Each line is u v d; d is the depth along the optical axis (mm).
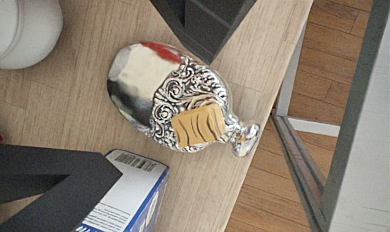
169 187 277
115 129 274
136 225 186
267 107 246
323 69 1040
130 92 238
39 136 290
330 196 363
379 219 333
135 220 184
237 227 1226
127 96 240
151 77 230
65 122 282
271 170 1149
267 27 233
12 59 219
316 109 1073
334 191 348
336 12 996
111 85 246
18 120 290
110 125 274
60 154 75
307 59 1042
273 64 238
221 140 226
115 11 251
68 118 280
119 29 254
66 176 71
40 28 216
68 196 64
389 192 325
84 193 68
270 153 1136
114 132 275
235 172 263
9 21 195
